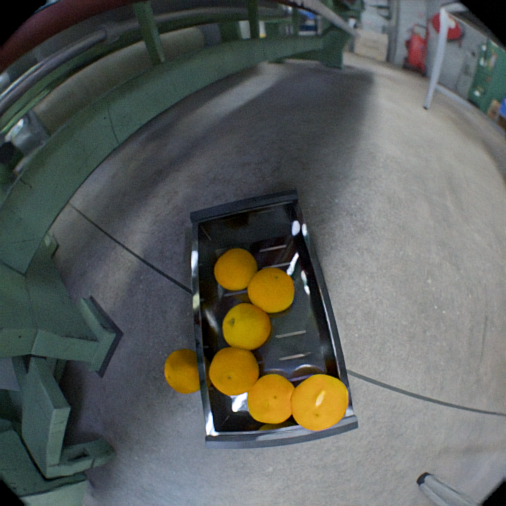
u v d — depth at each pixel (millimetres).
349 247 369
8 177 410
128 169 661
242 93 860
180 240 440
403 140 514
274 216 392
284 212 385
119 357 337
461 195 378
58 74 171
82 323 315
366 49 1690
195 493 190
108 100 259
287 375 289
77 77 523
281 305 291
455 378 206
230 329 272
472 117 728
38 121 411
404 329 282
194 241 356
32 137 515
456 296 276
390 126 563
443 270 307
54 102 493
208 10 294
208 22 510
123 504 144
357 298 325
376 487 146
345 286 338
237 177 504
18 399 200
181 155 614
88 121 249
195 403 285
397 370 254
